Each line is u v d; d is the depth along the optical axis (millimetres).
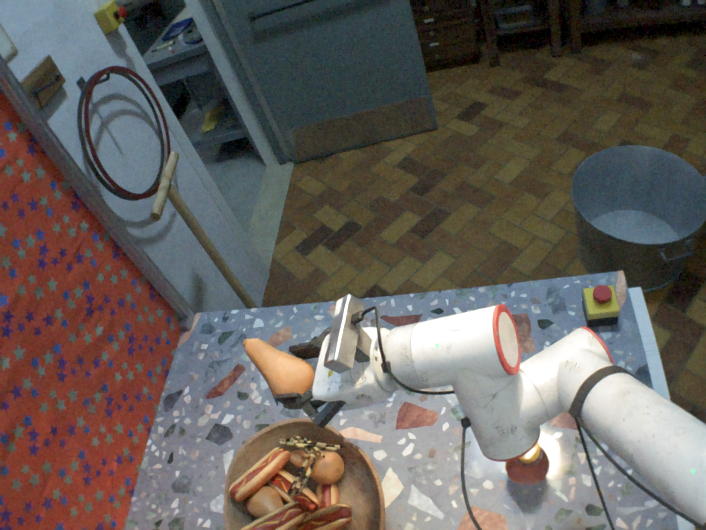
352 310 593
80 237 1022
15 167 855
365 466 903
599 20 3080
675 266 1827
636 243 1708
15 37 1144
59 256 956
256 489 894
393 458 968
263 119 3020
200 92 4432
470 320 541
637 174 2110
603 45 3259
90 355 1008
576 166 2545
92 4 1471
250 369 1209
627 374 504
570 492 823
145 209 1700
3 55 1097
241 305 2307
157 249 1742
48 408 867
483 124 2989
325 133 3070
